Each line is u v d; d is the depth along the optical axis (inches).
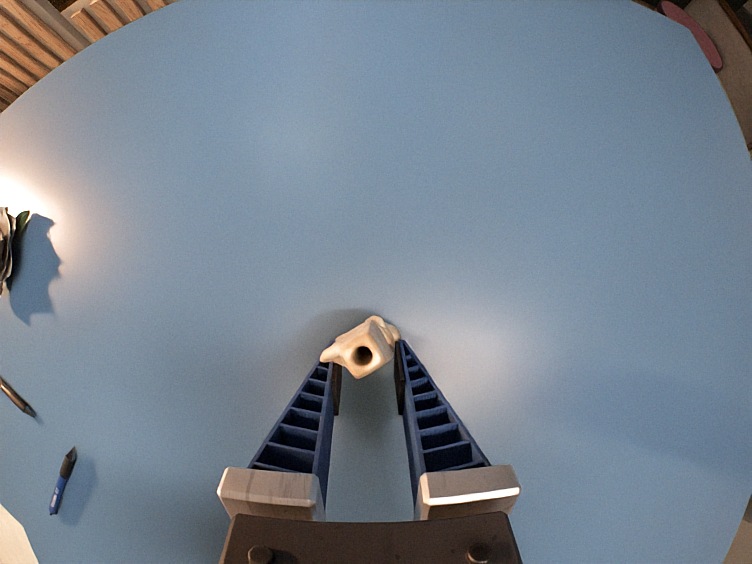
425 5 8.59
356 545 2.62
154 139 8.55
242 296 8.12
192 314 8.14
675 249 7.81
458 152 8.19
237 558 2.35
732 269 7.65
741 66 25.38
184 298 8.17
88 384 8.12
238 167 8.36
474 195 8.10
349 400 7.88
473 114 8.25
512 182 8.10
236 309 8.11
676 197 7.91
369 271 8.06
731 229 7.74
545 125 8.18
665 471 7.32
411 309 7.97
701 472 7.18
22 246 8.60
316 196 8.23
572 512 7.42
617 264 7.86
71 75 9.13
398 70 8.41
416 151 8.22
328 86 8.44
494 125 8.22
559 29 8.43
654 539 7.09
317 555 2.49
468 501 3.14
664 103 8.14
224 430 7.92
